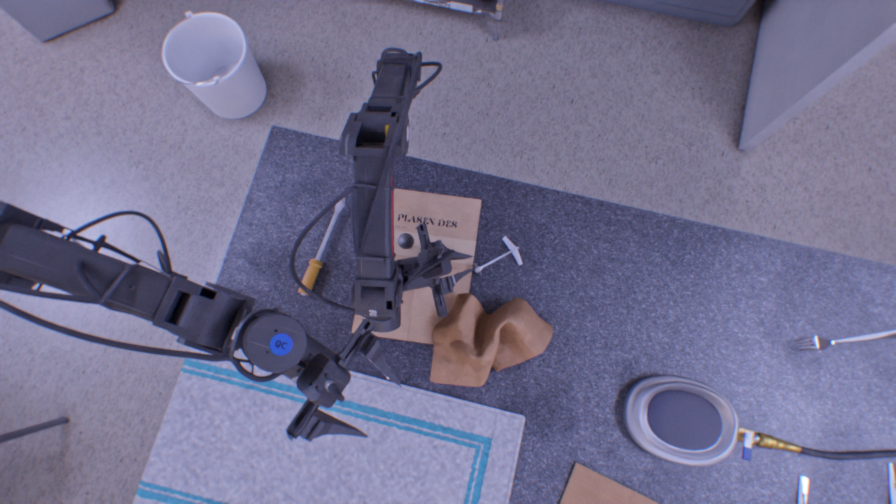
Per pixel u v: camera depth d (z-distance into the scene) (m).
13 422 1.851
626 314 0.952
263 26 2.217
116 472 1.809
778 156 2.058
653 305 0.956
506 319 0.876
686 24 2.200
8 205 0.537
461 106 2.122
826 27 1.660
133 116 2.124
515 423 0.906
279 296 0.966
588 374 0.928
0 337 1.921
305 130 2.103
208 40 2.019
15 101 2.144
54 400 1.867
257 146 2.089
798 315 0.949
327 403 0.545
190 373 0.929
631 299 0.959
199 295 0.552
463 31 2.203
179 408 0.915
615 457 0.896
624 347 0.939
